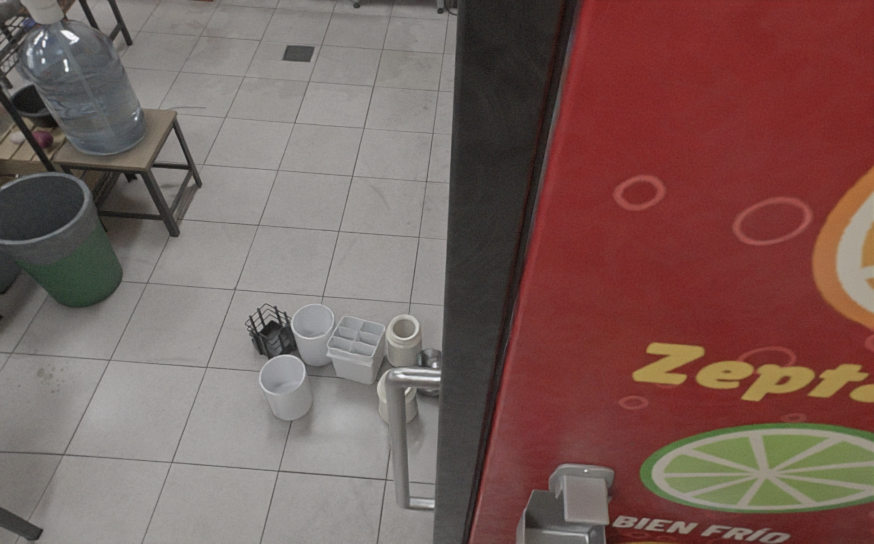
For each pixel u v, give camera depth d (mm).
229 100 3027
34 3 1856
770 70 302
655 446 647
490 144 353
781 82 307
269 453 1928
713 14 283
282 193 2639
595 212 387
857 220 374
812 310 446
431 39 3399
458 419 642
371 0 3640
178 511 1818
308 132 2892
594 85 316
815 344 479
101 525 1793
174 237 2473
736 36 290
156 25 3421
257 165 2744
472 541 976
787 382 524
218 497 1844
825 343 476
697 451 646
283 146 2827
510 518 871
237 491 1855
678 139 338
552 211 389
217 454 1925
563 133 342
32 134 2114
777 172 351
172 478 1877
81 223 2007
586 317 476
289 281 2346
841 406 548
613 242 407
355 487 1867
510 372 553
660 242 403
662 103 321
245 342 2175
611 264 425
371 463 1913
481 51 308
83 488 1857
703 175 357
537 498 791
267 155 2787
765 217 378
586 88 318
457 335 516
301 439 1958
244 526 1794
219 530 1786
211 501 1836
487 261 436
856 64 297
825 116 320
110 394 2045
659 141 340
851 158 340
